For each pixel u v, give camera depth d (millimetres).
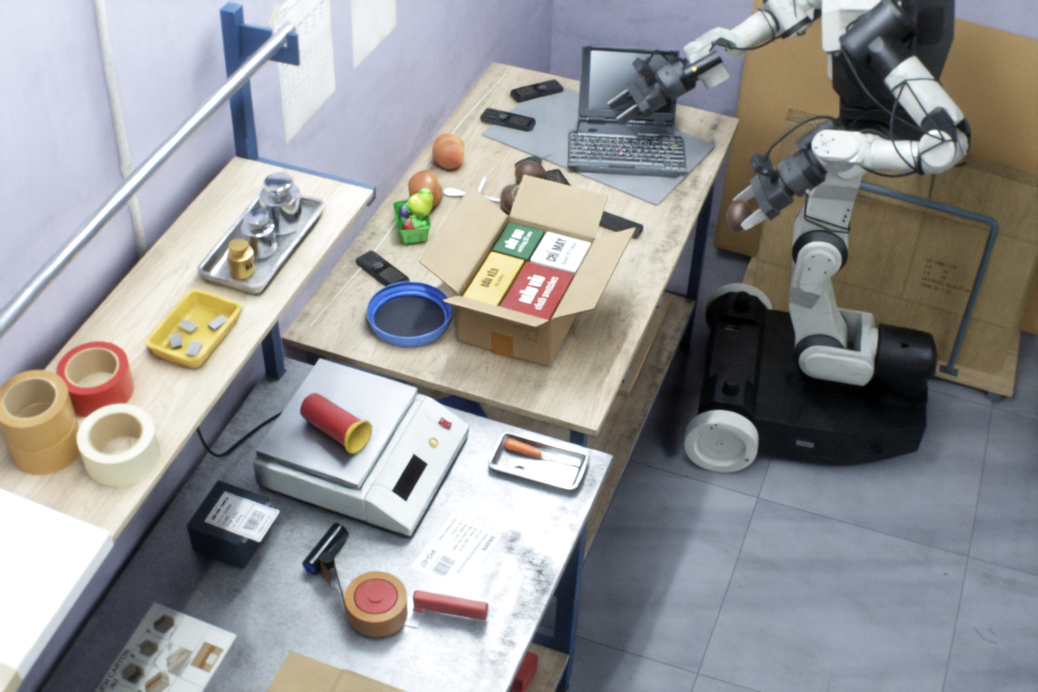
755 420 3489
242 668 2143
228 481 2447
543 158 3236
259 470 2393
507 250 2786
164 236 2113
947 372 3807
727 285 3855
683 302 3775
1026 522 3452
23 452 1694
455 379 2670
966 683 3065
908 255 3698
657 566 3326
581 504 2440
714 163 3256
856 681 3073
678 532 3409
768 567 3330
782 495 3511
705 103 4007
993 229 3436
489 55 3535
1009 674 3083
